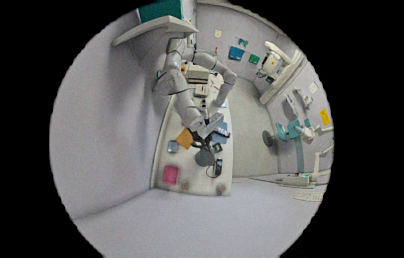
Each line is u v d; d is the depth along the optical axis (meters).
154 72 0.307
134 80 0.205
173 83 0.175
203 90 0.667
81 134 0.067
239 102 1.817
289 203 0.125
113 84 0.126
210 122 0.188
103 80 0.087
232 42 1.029
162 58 0.316
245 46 0.958
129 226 0.098
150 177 0.442
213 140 0.568
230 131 0.592
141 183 0.342
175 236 0.118
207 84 0.774
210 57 0.275
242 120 1.639
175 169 0.512
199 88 0.677
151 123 0.415
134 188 0.280
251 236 0.082
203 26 0.693
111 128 0.166
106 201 0.116
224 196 0.444
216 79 0.817
